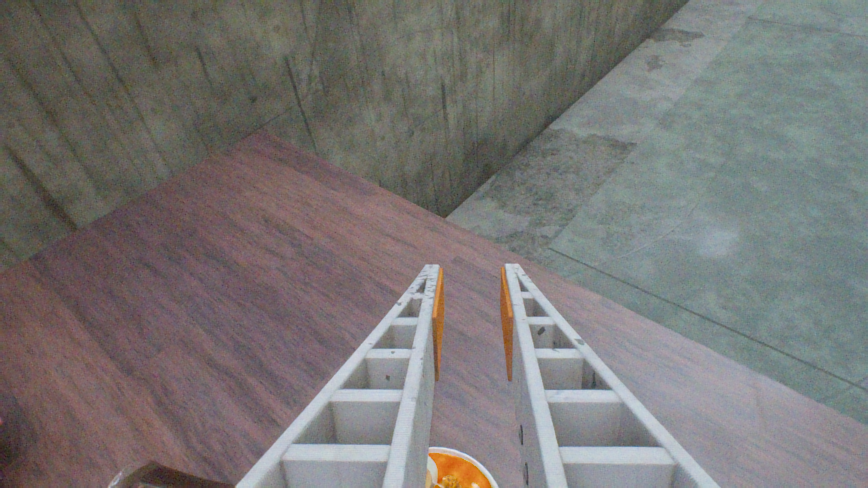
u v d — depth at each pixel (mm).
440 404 519
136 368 580
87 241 755
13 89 738
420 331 102
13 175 780
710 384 512
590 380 89
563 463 67
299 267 680
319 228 735
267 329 607
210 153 1030
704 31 2905
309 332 599
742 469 450
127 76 852
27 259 736
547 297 610
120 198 923
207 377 564
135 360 589
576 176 2011
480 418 505
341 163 1341
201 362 580
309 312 622
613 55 2582
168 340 607
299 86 1137
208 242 732
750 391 503
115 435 521
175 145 966
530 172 2053
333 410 82
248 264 692
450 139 1705
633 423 76
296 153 886
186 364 579
